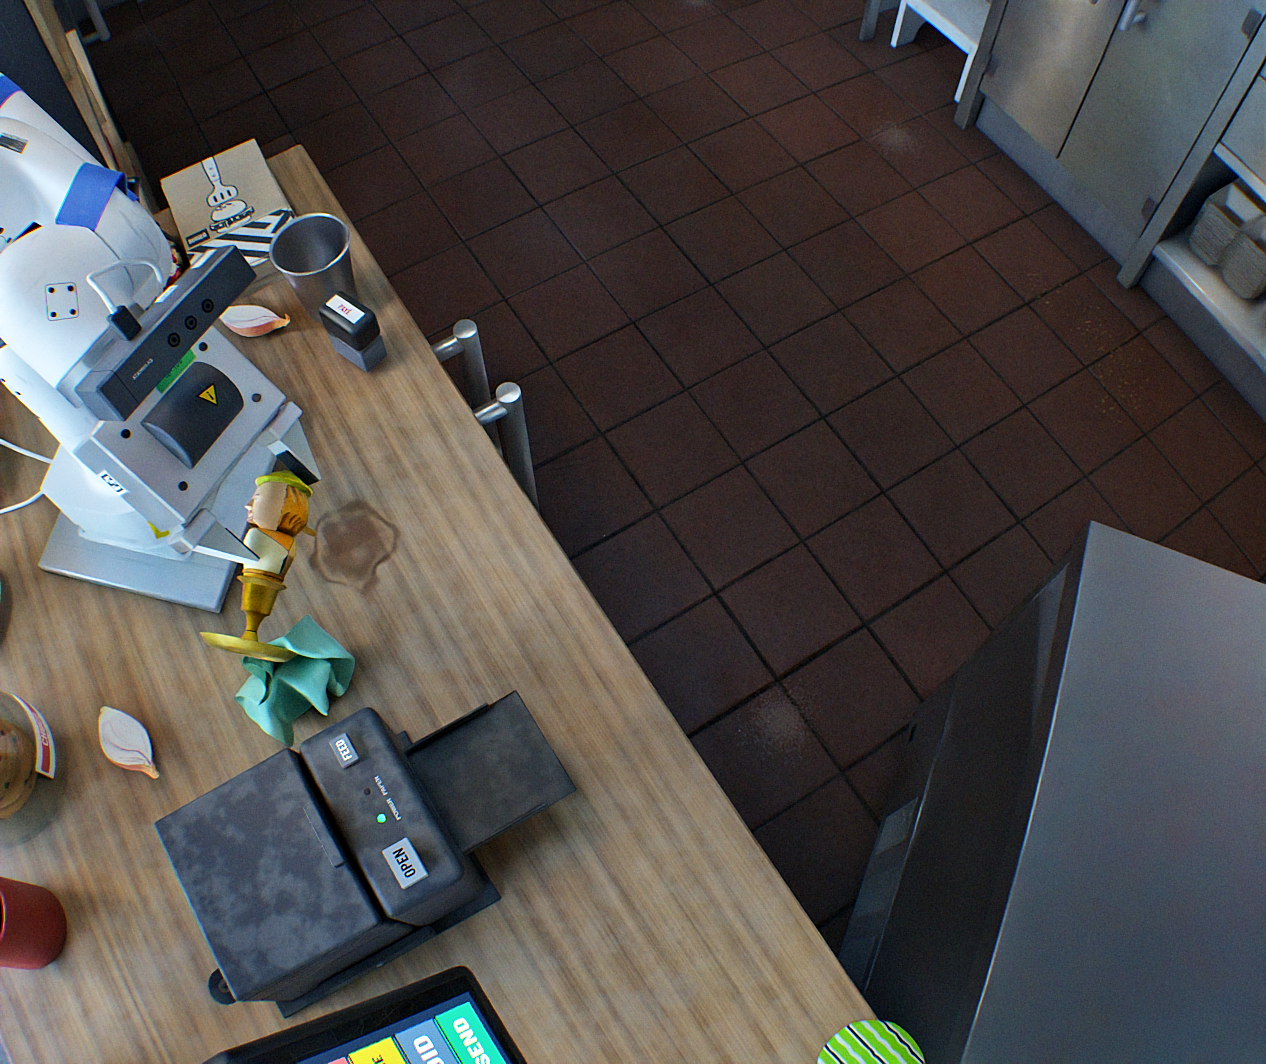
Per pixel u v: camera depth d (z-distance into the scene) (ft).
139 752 2.667
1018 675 3.823
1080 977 2.788
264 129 7.936
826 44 8.397
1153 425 6.704
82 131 3.206
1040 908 2.887
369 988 2.466
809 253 7.310
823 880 5.420
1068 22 6.319
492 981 2.482
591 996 2.468
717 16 8.551
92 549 2.953
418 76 8.200
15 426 3.204
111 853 2.598
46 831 2.616
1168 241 6.746
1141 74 6.015
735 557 6.261
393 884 2.180
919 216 7.494
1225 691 3.179
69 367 1.875
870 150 7.802
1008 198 7.627
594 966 2.502
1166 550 3.412
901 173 7.696
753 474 6.515
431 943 2.522
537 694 2.821
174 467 1.991
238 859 2.192
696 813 2.678
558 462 6.546
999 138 7.810
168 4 8.827
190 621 2.904
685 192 7.566
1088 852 2.958
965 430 6.665
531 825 2.663
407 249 7.321
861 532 6.337
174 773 2.704
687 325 7.014
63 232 1.848
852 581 6.193
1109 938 2.837
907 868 4.468
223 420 2.031
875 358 6.909
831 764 5.705
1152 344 7.020
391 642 2.883
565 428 6.651
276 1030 2.409
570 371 6.844
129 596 2.936
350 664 2.807
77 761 2.710
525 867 2.614
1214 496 6.476
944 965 3.322
